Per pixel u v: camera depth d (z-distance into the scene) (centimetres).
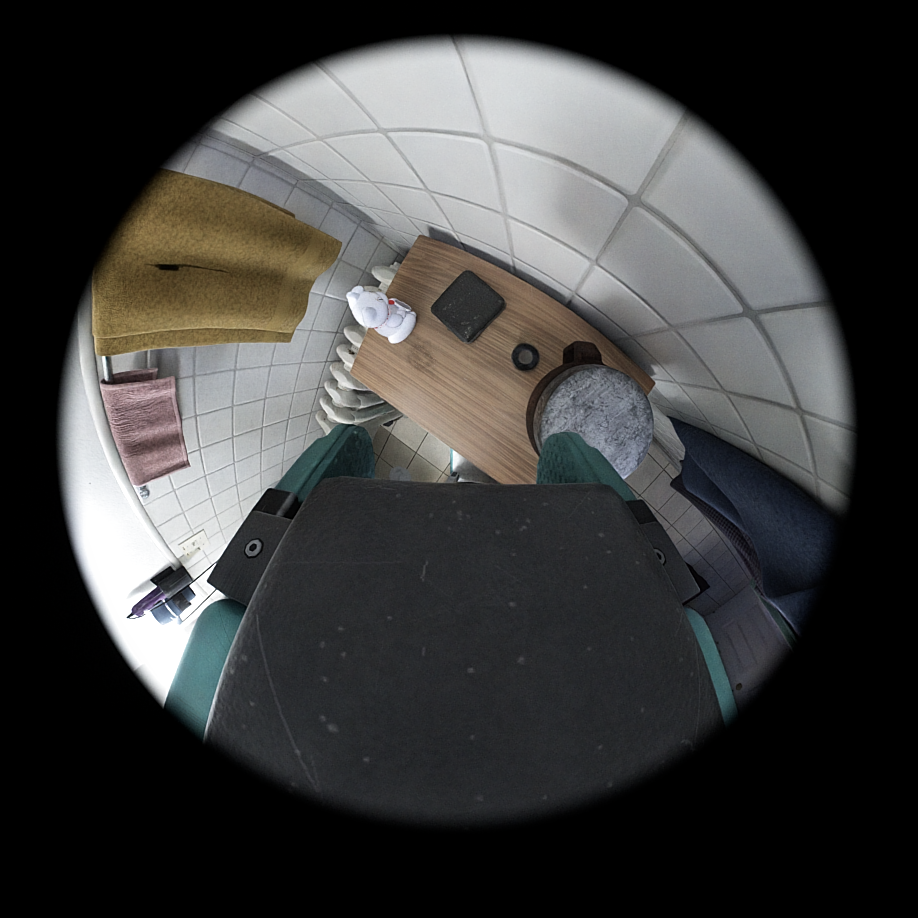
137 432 15.1
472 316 31.7
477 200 16.5
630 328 23.5
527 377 34.0
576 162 6.5
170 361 21.1
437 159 11.4
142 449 16.8
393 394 41.5
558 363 31.9
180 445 25.1
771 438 10.4
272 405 55.9
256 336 32.8
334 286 49.9
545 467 9.8
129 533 16.5
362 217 36.7
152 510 24.2
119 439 11.6
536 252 21.9
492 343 34.0
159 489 26.0
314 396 72.5
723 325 9.1
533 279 31.1
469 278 30.0
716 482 23.0
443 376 37.8
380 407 82.3
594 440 17.5
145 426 16.5
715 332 10.5
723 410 17.6
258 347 40.9
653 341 21.3
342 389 63.7
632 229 9.1
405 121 6.8
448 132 7.6
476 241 28.1
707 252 5.8
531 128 5.3
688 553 102.1
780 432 8.5
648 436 15.9
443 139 8.5
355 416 70.0
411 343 37.6
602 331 32.1
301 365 58.3
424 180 15.7
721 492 23.1
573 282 23.5
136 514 18.9
